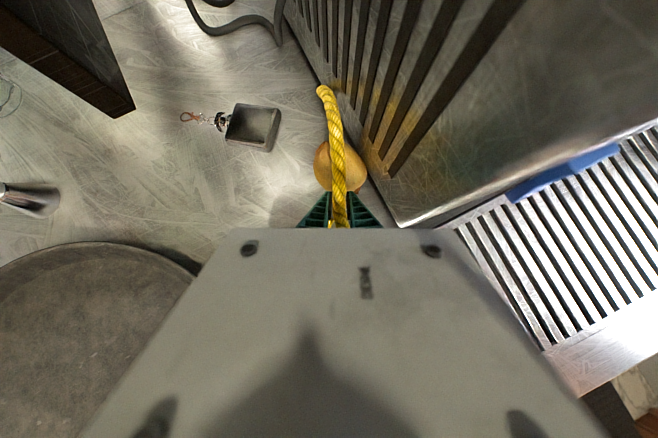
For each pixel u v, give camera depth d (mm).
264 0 277
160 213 247
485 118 78
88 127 261
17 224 249
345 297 66
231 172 251
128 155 256
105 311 231
